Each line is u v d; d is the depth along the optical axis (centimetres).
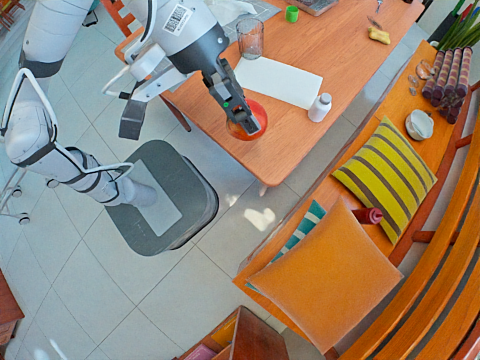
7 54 173.7
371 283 51.2
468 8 74.9
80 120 135.0
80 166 34.6
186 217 90.0
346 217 57.6
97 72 143.0
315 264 53.3
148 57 19.4
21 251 117.1
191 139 127.9
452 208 55.9
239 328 77.1
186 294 111.6
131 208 91.3
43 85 21.4
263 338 82.2
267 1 56.8
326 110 42.1
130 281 113.3
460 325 25.7
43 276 113.4
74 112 136.9
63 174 32.7
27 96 20.4
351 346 52.0
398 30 54.4
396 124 81.0
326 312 50.1
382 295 51.8
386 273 52.6
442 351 24.9
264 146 47.4
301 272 53.3
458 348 23.8
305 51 52.1
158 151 95.8
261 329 90.2
